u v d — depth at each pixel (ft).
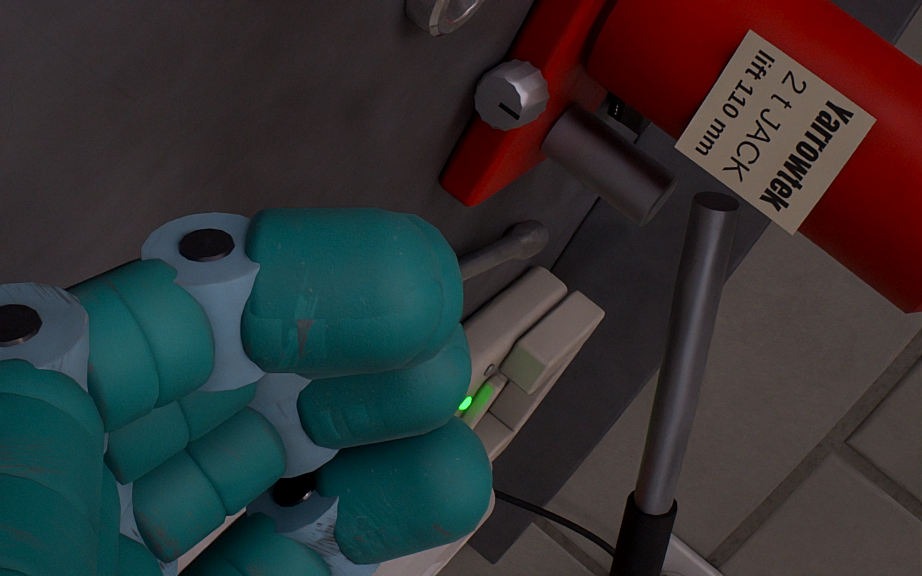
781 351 2.403
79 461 0.349
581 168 1.465
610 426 2.642
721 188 2.345
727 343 2.482
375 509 0.553
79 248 0.863
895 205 1.149
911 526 2.273
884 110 1.167
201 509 0.523
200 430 0.486
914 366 2.217
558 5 1.297
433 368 0.533
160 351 0.404
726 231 1.383
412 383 0.531
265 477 0.542
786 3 1.243
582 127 1.468
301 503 0.566
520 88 1.289
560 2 1.294
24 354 0.379
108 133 0.793
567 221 2.419
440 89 1.259
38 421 0.350
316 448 0.559
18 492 0.321
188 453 0.529
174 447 0.480
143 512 0.513
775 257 2.370
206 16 0.796
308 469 0.562
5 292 0.411
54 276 0.860
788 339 2.387
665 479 1.502
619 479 2.735
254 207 1.068
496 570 3.039
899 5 2.035
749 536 2.543
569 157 1.472
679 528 2.656
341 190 1.218
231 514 0.543
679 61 1.270
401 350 0.422
